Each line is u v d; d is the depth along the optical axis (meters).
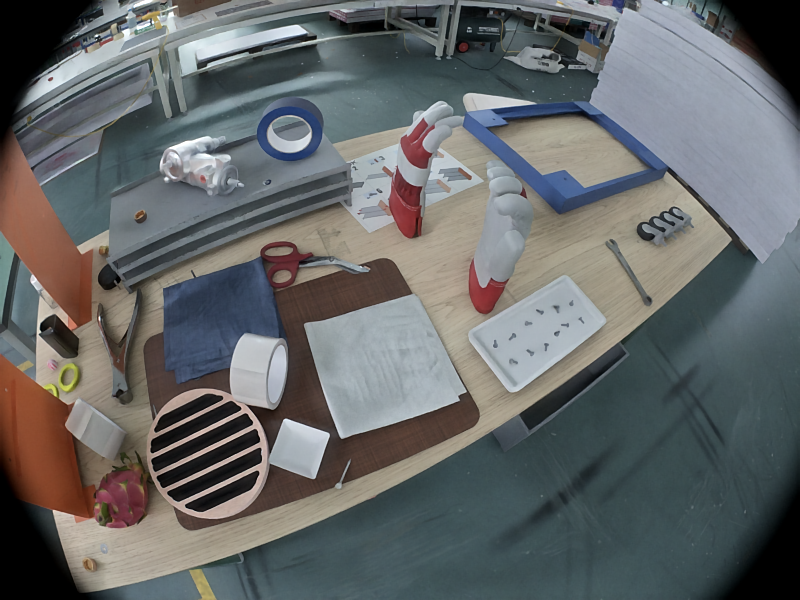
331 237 0.683
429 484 1.177
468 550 1.056
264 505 0.425
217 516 0.390
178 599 0.825
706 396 1.413
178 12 1.974
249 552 0.980
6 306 0.531
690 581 0.926
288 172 0.642
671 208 0.836
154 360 0.515
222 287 0.599
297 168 0.649
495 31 3.173
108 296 0.570
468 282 0.653
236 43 2.895
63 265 0.514
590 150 0.964
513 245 0.448
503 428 1.202
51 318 0.449
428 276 0.652
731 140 1.758
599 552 1.043
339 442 0.485
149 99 2.456
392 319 0.592
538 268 0.686
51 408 0.388
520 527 1.104
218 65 2.565
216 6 2.131
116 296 0.572
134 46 1.656
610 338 0.615
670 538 1.050
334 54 3.031
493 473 1.210
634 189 0.886
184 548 0.373
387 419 0.503
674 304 1.704
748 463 1.210
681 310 1.687
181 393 0.493
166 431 0.434
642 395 1.405
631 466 1.231
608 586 0.963
